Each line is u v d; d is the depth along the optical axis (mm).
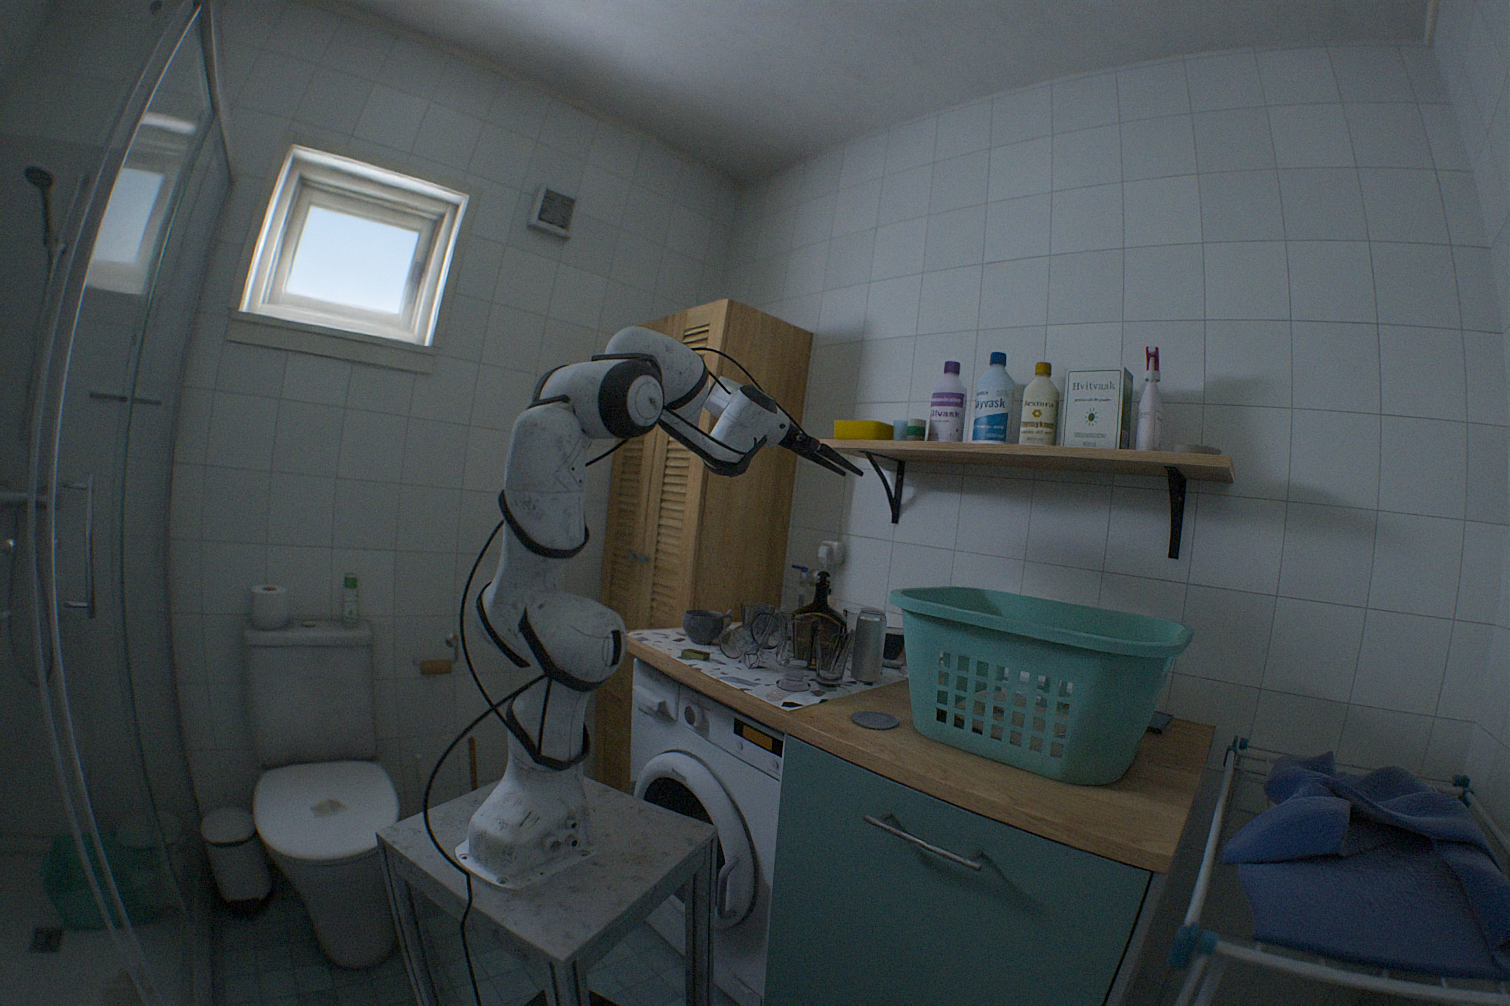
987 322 1498
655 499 1757
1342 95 886
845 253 1833
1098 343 1306
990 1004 696
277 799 834
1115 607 1252
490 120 1399
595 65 1426
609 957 1221
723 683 1116
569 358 1797
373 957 885
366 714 1207
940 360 1584
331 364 1191
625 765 1822
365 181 1194
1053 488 1365
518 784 673
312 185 1089
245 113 796
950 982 742
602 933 568
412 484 1431
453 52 1216
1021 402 1428
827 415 1832
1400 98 792
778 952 971
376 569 1359
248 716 1032
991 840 732
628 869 702
